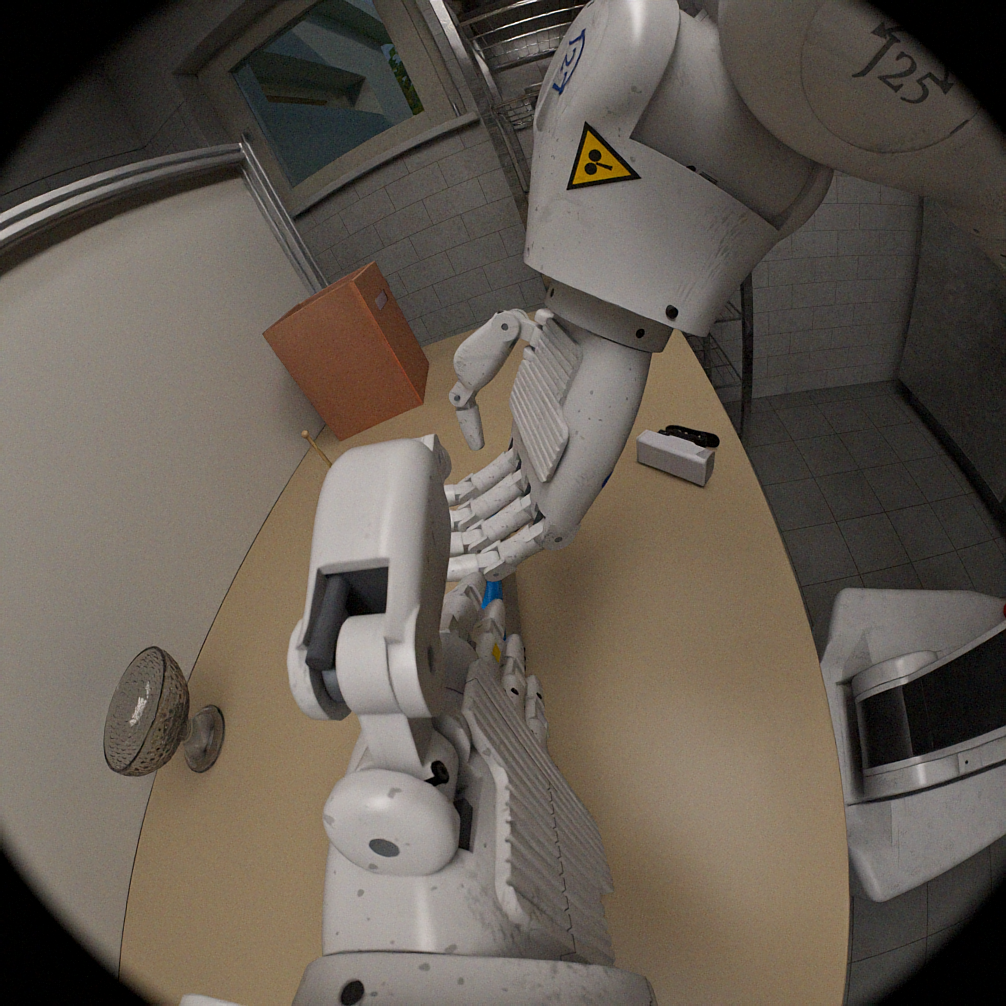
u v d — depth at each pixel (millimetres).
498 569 194
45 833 136
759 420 1378
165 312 418
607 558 331
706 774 194
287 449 666
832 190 781
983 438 671
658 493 357
